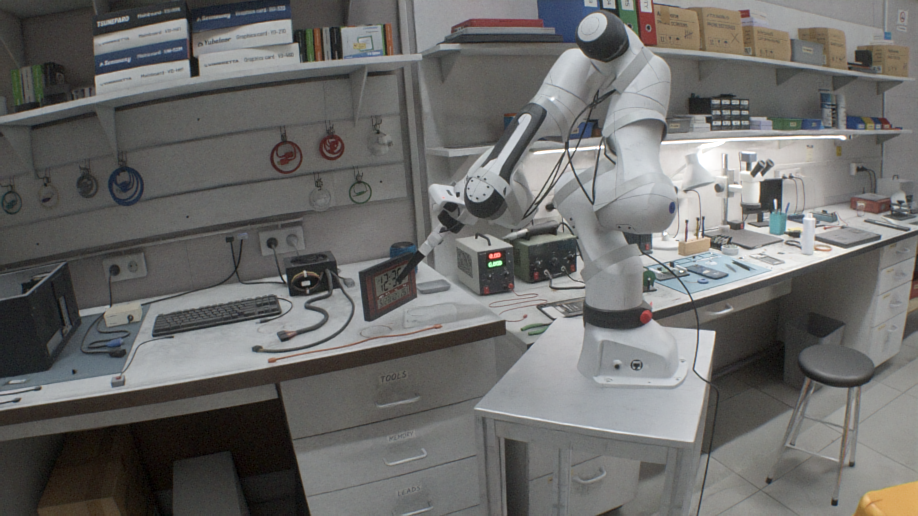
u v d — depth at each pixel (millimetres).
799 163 2633
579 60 1113
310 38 1617
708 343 1149
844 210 2676
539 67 2013
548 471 1590
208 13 1399
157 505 1780
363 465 1333
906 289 2278
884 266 2127
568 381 1062
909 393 2140
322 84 1763
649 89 971
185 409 1159
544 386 1052
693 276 1813
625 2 1754
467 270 1881
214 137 1694
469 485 1457
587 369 1067
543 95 1131
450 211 1219
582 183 1011
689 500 1294
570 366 1123
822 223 2411
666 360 994
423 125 1915
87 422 1078
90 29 1460
